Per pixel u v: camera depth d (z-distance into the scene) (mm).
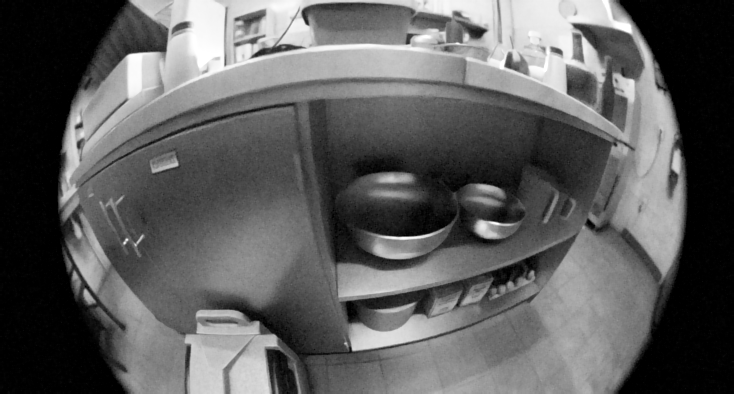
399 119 581
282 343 360
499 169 730
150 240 237
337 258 478
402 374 555
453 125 613
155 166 180
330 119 551
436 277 423
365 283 416
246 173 222
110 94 109
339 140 587
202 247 266
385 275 434
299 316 398
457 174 710
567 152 527
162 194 205
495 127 634
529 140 682
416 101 559
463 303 664
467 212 473
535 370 426
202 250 269
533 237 502
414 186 594
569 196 539
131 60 113
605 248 872
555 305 668
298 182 241
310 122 241
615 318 380
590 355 321
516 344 569
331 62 163
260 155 215
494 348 585
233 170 217
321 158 363
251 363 270
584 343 402
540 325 607
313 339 477
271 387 239
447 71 180
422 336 596
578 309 586
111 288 447
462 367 546
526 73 296
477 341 633
